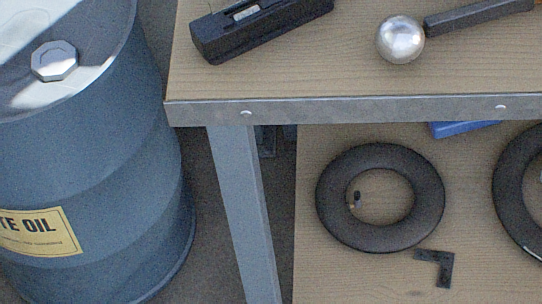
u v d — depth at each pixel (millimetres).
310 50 862
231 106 840
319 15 881
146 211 1577
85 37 1354
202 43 838
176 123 863
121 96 1370
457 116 840
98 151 1391
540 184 1559
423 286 1473
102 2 1391
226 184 1019
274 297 1227
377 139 1638
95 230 1518
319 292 1483
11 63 1338
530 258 1484
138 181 1513
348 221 1523
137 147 1452
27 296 1746
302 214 1566
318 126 1665
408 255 1506
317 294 1481
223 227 1818
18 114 1284
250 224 1083
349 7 888
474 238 1513
